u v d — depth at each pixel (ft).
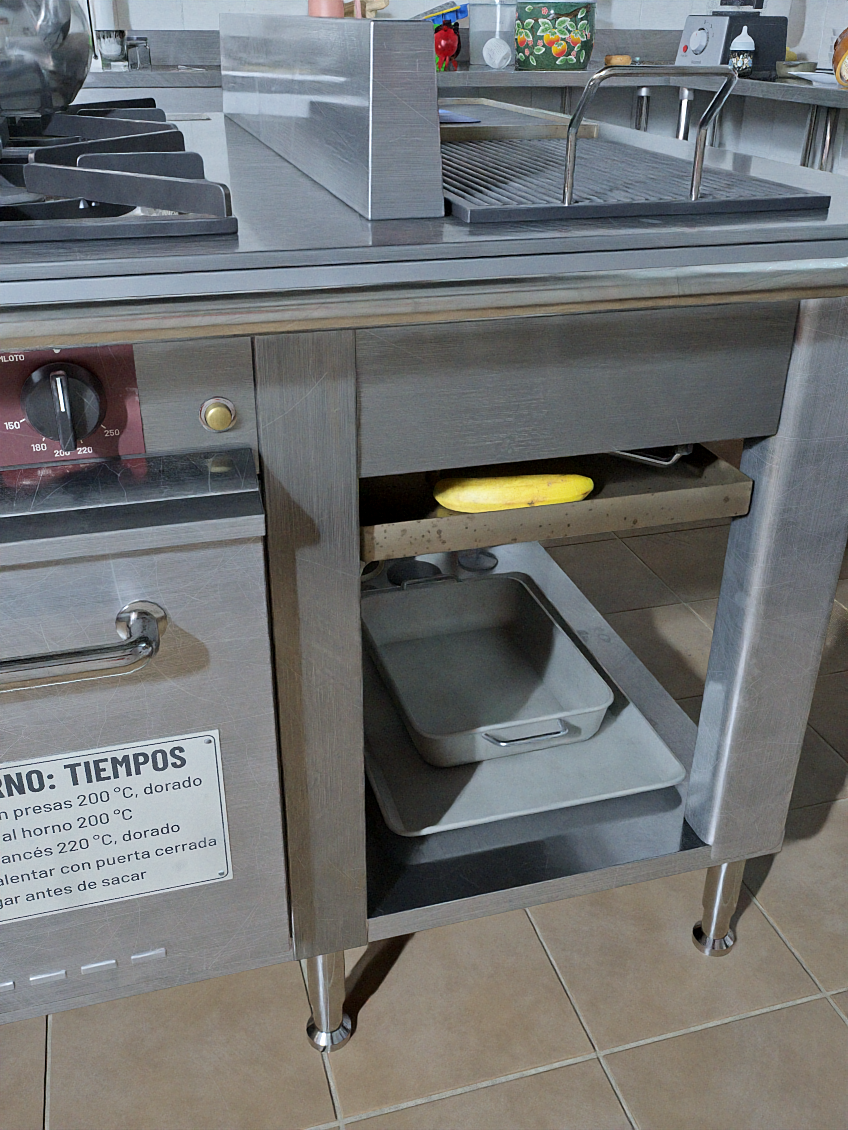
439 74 9.688
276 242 2.504
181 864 3.118
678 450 3.260
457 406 2.856
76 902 3.070
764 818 3.955
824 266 2.578
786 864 4.817
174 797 3.002
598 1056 3.929
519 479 3.284
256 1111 3.708
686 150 4.284
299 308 2.242
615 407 2.998
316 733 3.187
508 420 2.919
